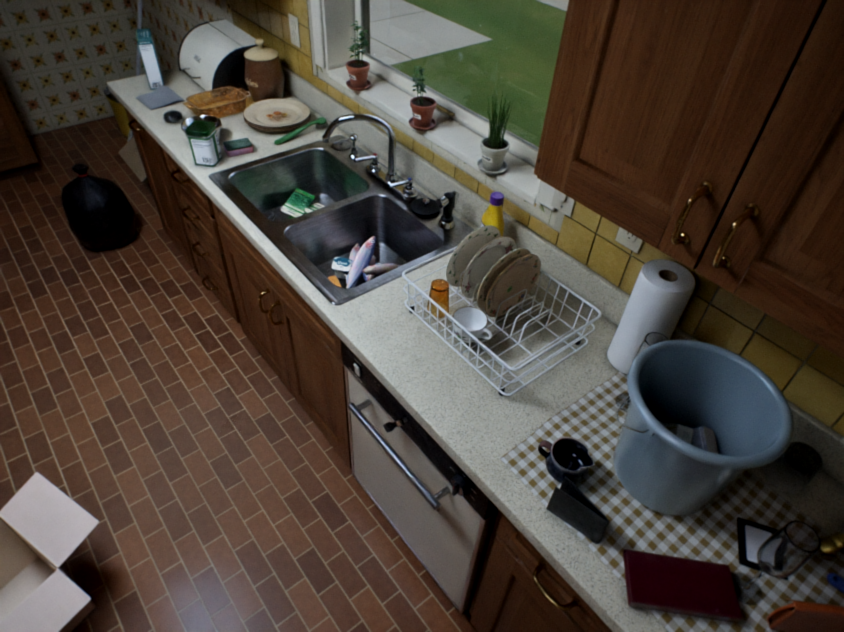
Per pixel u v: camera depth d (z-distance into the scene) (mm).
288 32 2350
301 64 2374
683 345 1144
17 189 3516
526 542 1246
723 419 1185
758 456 958
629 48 883
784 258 833
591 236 1520
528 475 1217
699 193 863
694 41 803
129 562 1941
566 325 1555
